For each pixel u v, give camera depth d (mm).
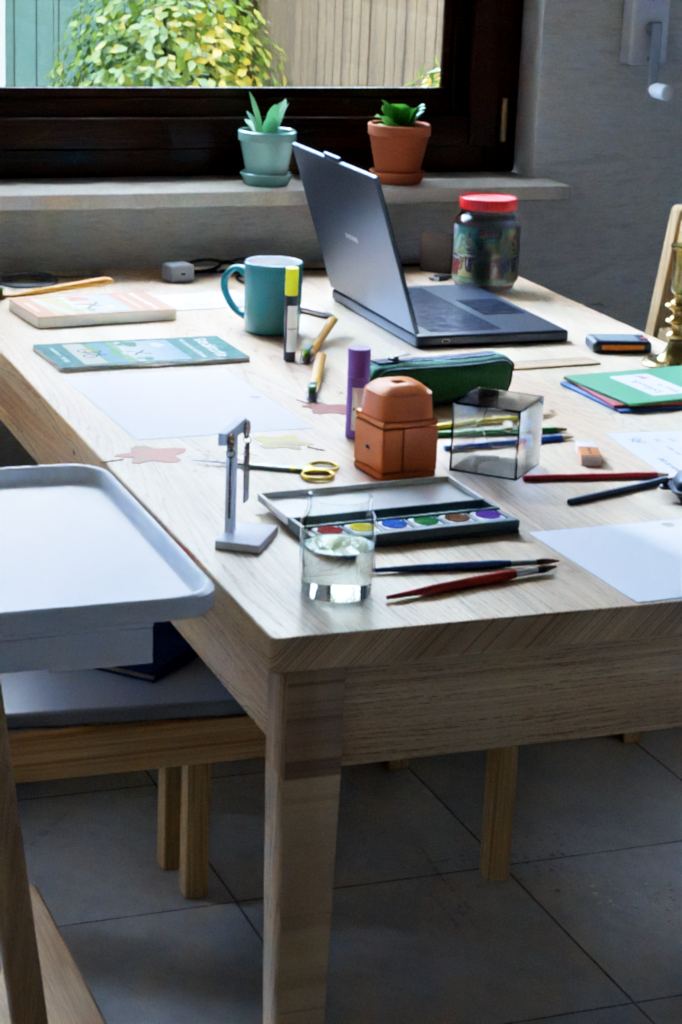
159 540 1982
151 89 3357
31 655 1792
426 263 3389
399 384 2258
